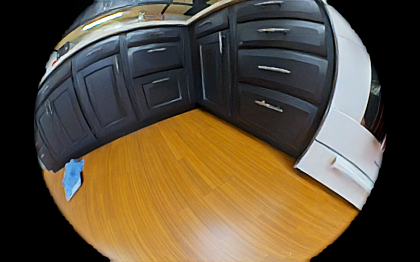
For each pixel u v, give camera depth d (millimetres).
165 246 158
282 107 379
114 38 319
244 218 274
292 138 384
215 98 724
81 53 189
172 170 496
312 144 276
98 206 209
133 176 440
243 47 397
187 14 838
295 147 386
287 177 396
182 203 345
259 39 305
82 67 257
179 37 601
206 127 820
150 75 634
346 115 136
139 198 338
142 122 835
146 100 705
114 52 383
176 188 408
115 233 125
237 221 267
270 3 135
